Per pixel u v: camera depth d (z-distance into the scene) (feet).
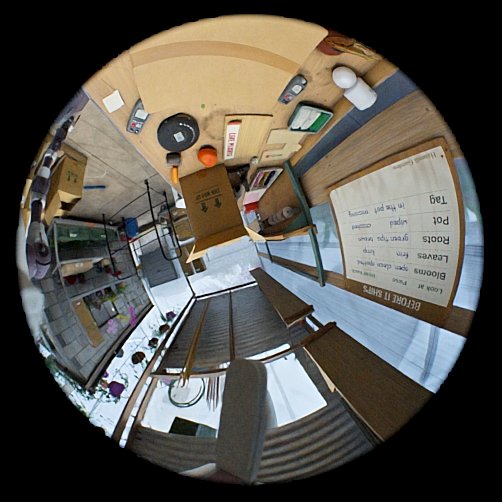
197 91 0.343
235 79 0.321
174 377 2.262
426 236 0.469
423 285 0.524
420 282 0.570
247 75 0.300
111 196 3.289
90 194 2.218
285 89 0.551
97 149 1.162
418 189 0.430
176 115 0.608
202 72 0.217
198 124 0.837
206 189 1.729
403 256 0.804
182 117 0.641
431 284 0.413
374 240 1.203
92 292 2.575
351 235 1.594
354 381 0.832
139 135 0.600
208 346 4.120
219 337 4.664
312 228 2.342
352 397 0.609
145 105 0.269
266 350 3.521
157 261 8.589
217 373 2.513
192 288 9.247
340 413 0.755
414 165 0.363
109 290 3.750
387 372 0.582
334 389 1.009
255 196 4.002
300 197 2.272
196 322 6.108
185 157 1.262
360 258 1.522
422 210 0.458
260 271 8.416
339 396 1.197
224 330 5.149
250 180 2.741
